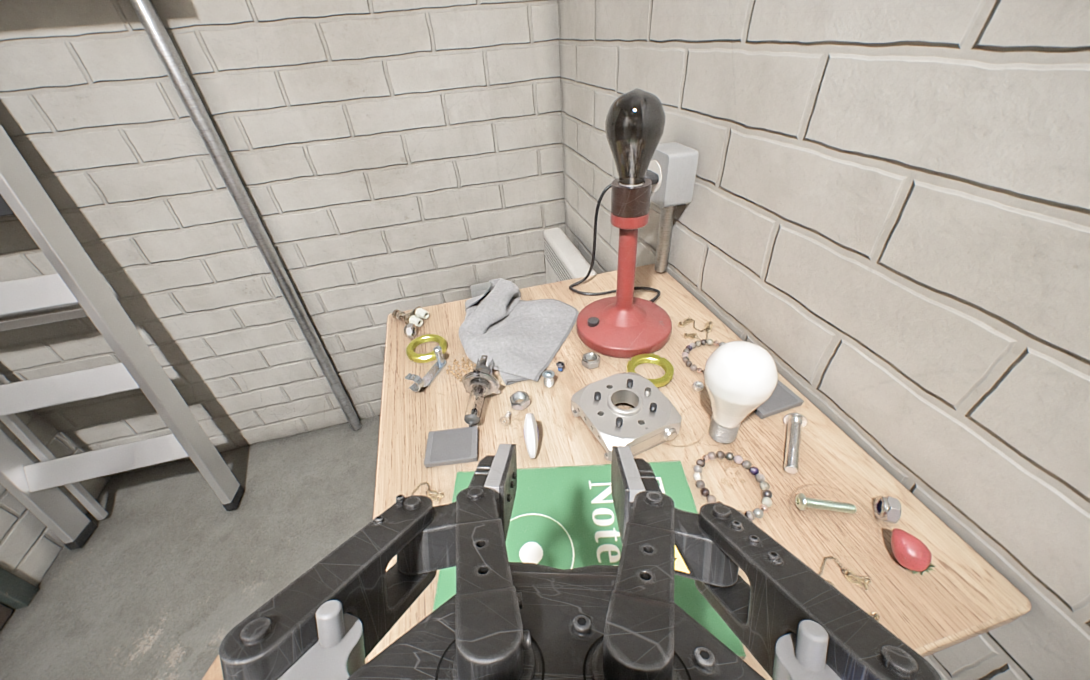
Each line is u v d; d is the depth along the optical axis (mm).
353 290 1200
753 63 432
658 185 583
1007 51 246
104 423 1243
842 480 370
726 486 373
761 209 464
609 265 959
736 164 487
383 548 107
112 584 1077
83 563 1128
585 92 885
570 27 891
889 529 333
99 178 908
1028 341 264
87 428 1239
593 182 948
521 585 95
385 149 1014
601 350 526
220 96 880
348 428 1456
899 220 325
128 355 956
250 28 832
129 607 1029
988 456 299
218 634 967
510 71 986
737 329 549
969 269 287
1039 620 290
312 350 1230
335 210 1065
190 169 940
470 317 578
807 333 437
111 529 1204
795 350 458
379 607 106
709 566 118
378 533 113
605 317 549
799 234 420
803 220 412
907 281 328
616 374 461
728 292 552
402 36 899
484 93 999
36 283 880
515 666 71
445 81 965
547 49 980
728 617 111
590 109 877
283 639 81
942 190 293
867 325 369
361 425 1463
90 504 1179
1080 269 236
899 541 304
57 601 1052
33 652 964
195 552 1131
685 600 292
